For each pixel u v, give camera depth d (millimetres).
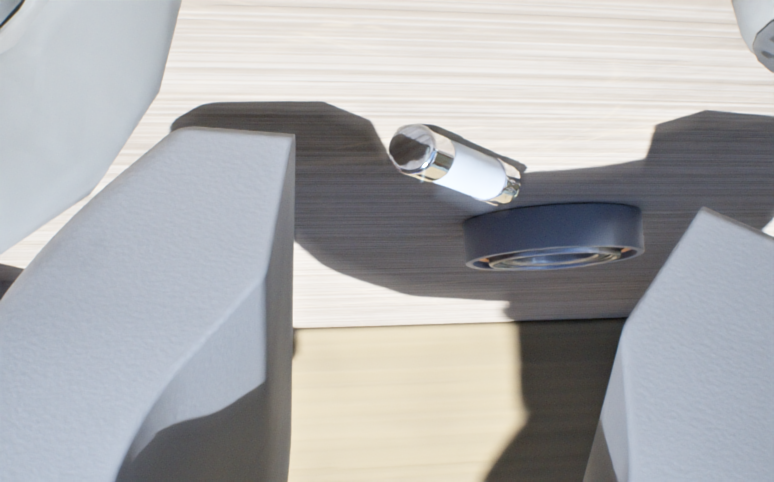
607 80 180
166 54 73
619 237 268
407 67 169
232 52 159
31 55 67
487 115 195
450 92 182
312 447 461
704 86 186
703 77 181
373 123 196
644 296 153
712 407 141
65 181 67
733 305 154
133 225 156
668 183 252
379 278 356
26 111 66
